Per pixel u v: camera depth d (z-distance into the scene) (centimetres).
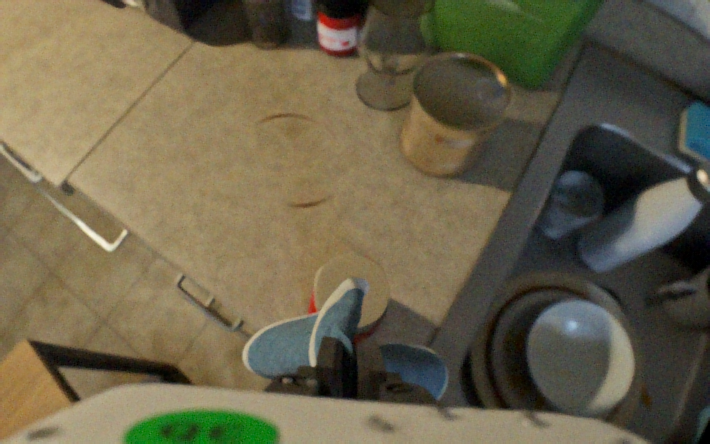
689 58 46.5
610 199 59.2
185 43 64.0
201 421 5.7
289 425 5.7
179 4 57.8
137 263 148.8
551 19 42.8
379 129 53.7
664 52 48.8
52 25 70.3
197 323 137.7
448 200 48.8
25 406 60.8
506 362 54.8
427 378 22.6
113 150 57.6
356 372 13.3
